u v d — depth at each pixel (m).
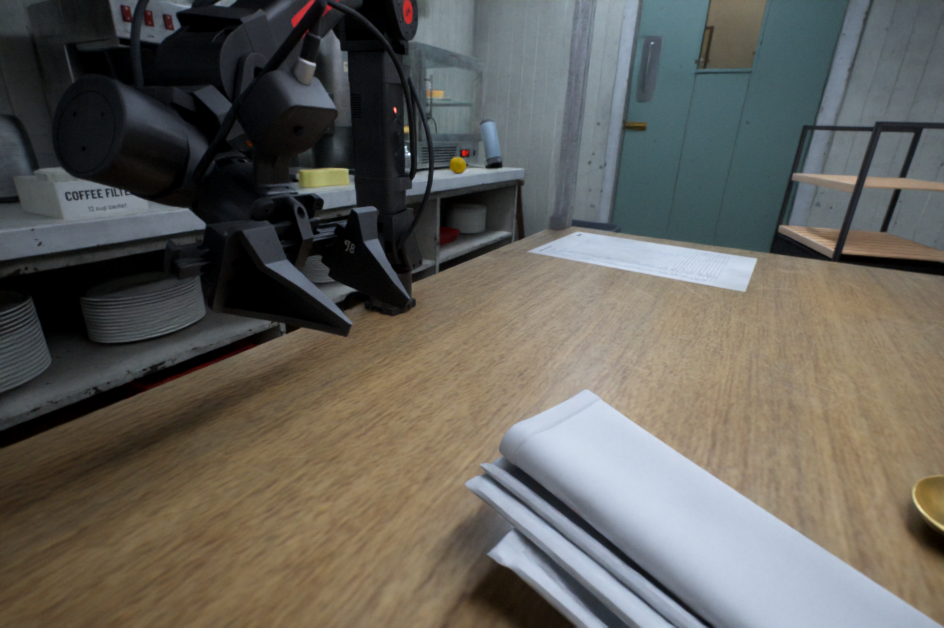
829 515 0.326
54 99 1.283
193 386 0.461
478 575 0.274
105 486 0.331
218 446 0.377
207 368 0.496
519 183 3.088
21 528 0.295
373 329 0.607
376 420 0.418
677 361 0.546
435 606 0.255
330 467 0.358
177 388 0.457
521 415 0.433
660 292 0.788
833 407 0.460
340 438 0.392
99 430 0.391
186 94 0.305
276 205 0.312
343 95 1.861
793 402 0.467
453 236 2.412
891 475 0.368
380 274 0.338
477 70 2.388
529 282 0.818
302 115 0.286
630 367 0.529
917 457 0.390
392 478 0.349
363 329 0.606
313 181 1.484
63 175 0.927
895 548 0.301
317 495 0.330
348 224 0.348
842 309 0.735
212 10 0.345
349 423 0.413
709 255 1.050
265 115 0.278
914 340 0.626
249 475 0.347
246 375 0.485
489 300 0.724
